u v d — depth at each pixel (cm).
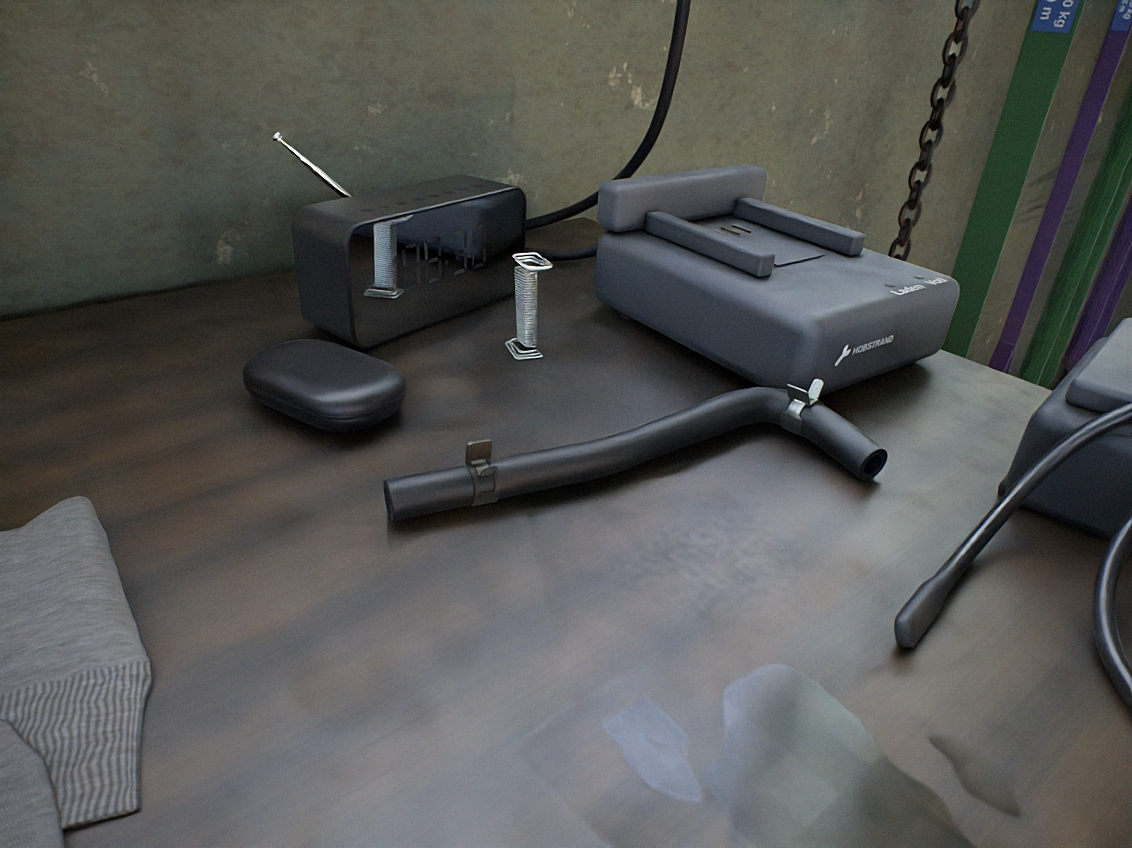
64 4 44.8
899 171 109.8
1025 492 30.6
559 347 45.3
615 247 47.2
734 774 21.7
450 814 20.3
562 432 37.1
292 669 24.1
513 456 32.0
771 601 27.8
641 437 33.9
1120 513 30.8
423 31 58.6
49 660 23.1
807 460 36.0
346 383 35.4
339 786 20.8
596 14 67.5
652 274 45.0
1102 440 30.4
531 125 68.0
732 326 41.0
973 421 40.0
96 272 51.4
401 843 19.6
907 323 41.4
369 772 21.2
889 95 100.5
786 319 38.2
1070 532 32.2
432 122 62.0
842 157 99.6
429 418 37.6
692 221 50.4
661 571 28.9
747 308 39.9
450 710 23.1
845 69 92.6
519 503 32.1
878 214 111.0
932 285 42.3
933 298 42.0
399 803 20.5
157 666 24.0
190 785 20.7
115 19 46.5
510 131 66.9
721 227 49.1
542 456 32.0
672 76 51.5
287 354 37.7
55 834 19.0
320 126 56.6
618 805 20.7
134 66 48.1
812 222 47.1
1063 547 31.3
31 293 49.6
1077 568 30.2
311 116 56.0
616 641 25.8
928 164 97.6
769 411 37.5
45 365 40.4
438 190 46.8
